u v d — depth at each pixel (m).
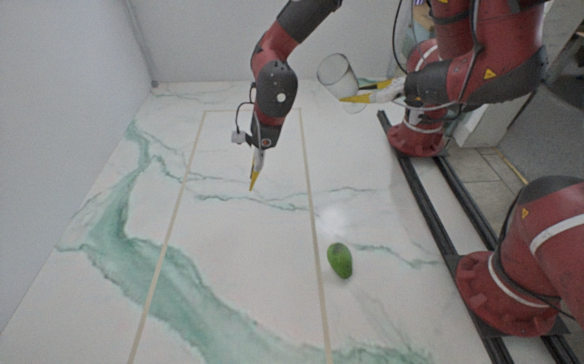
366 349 0.616
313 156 1.067
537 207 0.417
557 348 0.589
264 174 1.001
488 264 0.629
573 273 0.356
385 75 1.507
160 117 1.260
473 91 0.473
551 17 1.609
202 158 1.063
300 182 0.972
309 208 0.891
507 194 1.970
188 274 0.740
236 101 1.352
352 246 0.795
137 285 0.720
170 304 0.686
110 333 0.642
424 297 0.694
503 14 0.394
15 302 0.679
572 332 1.353
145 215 0.876
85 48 0.955
